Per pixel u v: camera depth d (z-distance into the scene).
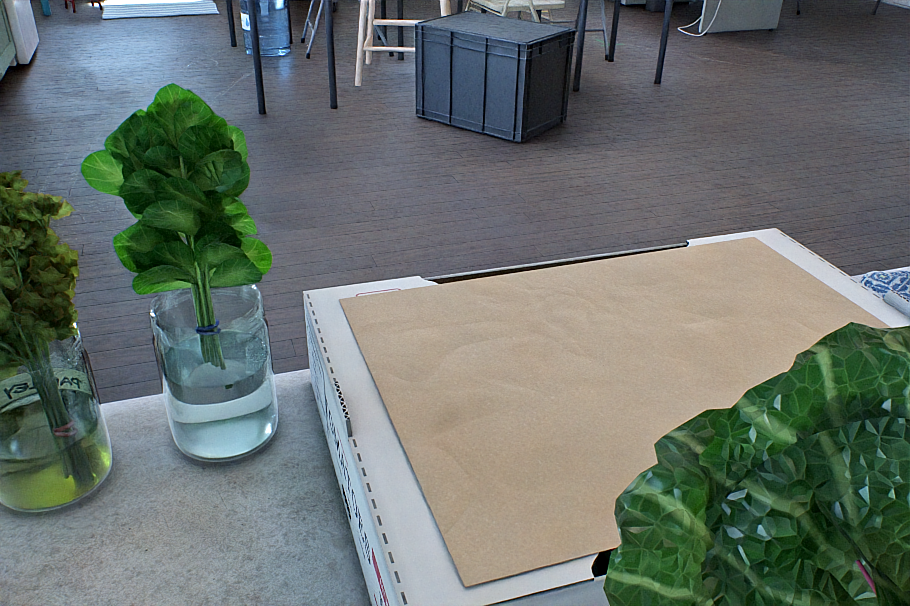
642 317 0.628
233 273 0.572
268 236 2.628
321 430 0.645
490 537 0.427
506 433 0.502
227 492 0.583
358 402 0.529
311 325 0.622
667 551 0.249
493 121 3.506
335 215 2.781
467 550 0.419
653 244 2.631
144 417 0.655
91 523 0.555
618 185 3.069
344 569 0.524
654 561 0.247
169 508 0.568
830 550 0.251
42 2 5.515
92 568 0.521
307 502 0.576
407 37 5.205
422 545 0.424
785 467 0.253
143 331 2.120
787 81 4.437
